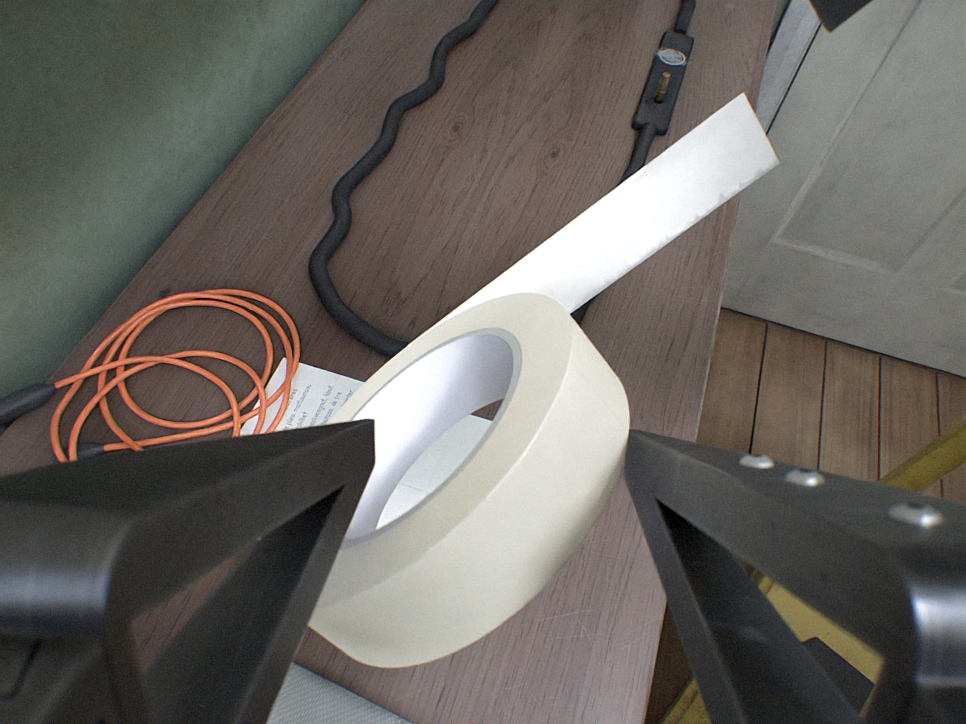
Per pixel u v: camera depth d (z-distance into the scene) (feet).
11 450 1.412
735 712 0.273
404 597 0.350
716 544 0.345
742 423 4.718
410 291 1.699
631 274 1.767
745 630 0.302
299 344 1.580
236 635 0.295
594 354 0.428
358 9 2.506
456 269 1.747
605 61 2.292
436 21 2.376
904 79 3.507
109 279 1.680
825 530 0.210
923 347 4.903
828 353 5.093
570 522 0.366
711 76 2.274
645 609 1.296
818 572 0.214
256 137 1.991
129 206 1.669
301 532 0.346
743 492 0.266
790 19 3.399
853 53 3.476
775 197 4.311
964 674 0.171
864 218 4.234
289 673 1.186
